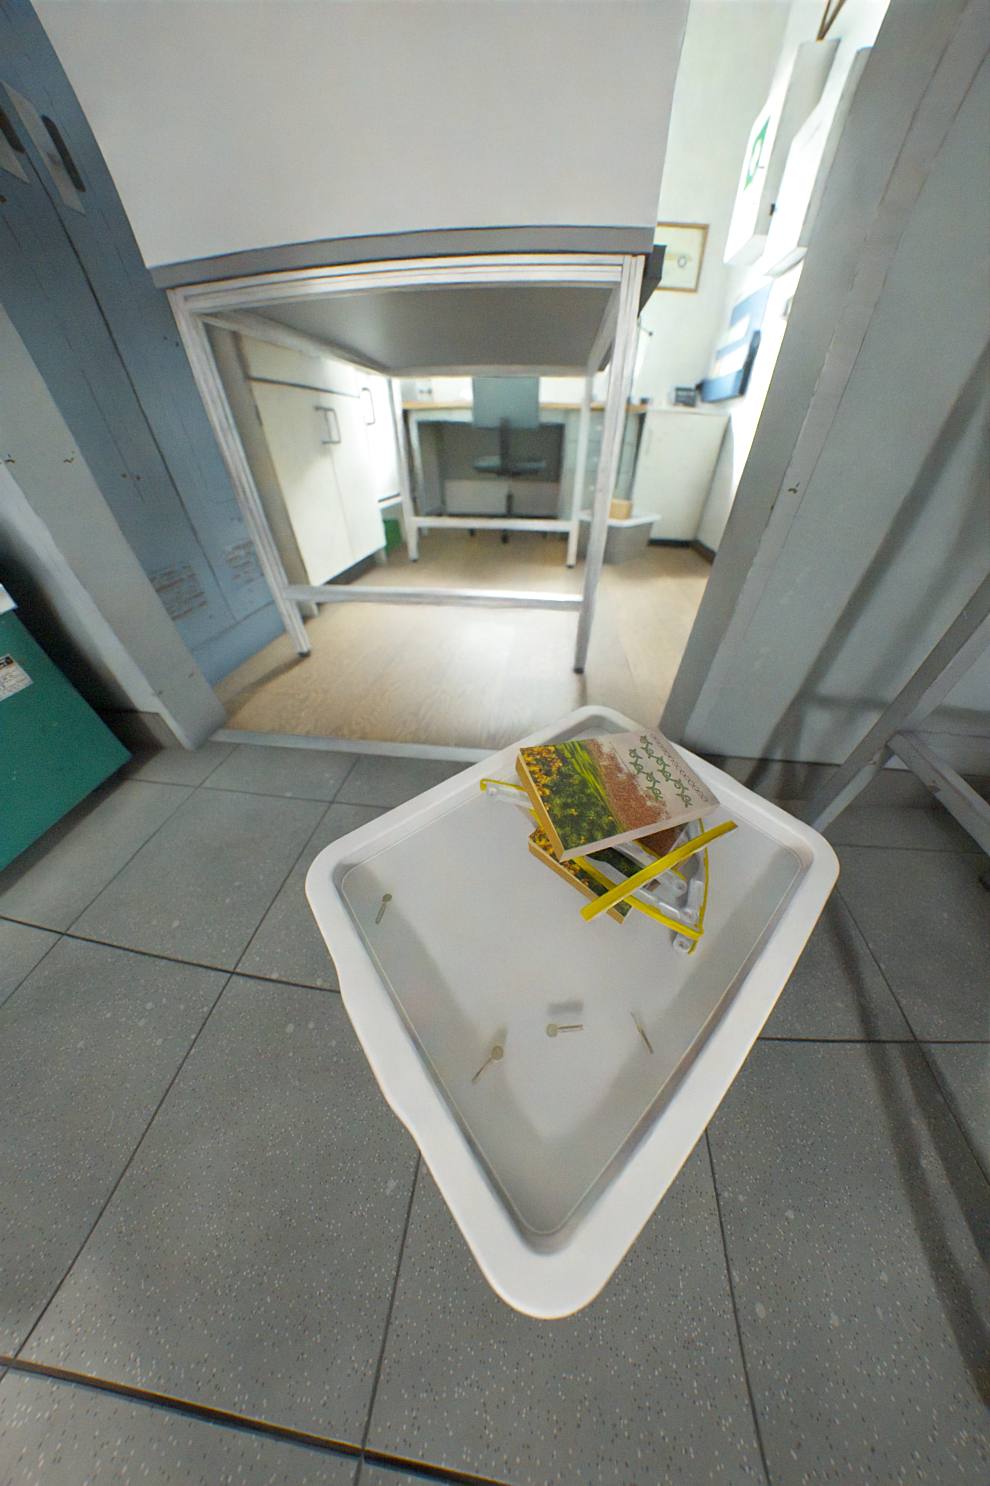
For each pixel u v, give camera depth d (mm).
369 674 1034
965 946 471
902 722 345
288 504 1120
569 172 451
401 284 562
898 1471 205
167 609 823
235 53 403
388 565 1907
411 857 364
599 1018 264
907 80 213
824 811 442
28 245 484
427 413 1977
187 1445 207
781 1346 236
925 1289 253
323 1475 201
